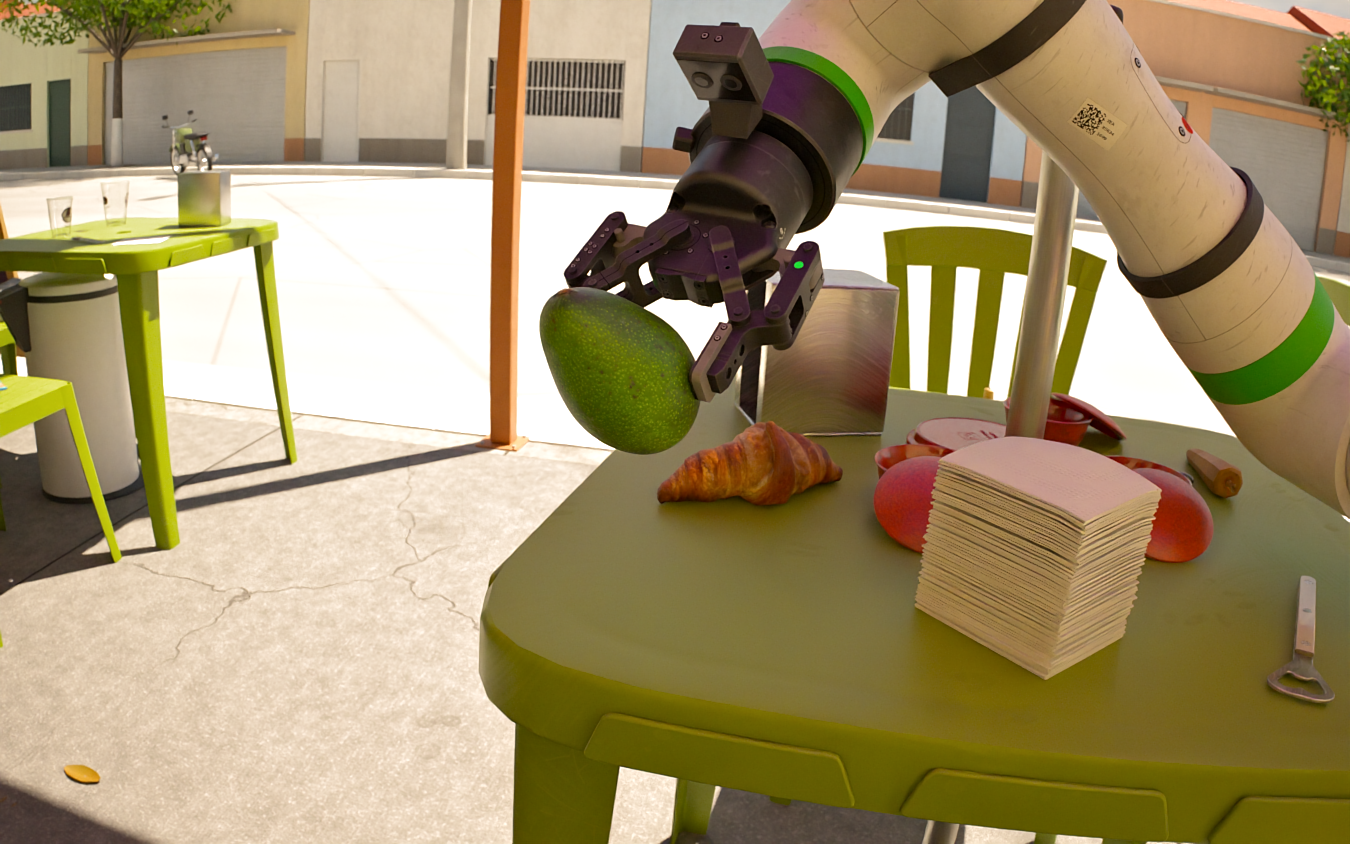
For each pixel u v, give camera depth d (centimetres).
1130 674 50.5
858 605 57.8
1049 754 43.6
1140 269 60.1
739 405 96.4
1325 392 56.6
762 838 133.1
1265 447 63.3
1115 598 52.0
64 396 175.8
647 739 47.2
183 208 223.3
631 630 53.2
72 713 137.7
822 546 66.0
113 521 212.6
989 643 53.3
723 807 139.7
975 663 51.6
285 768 136.2
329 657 169.3
